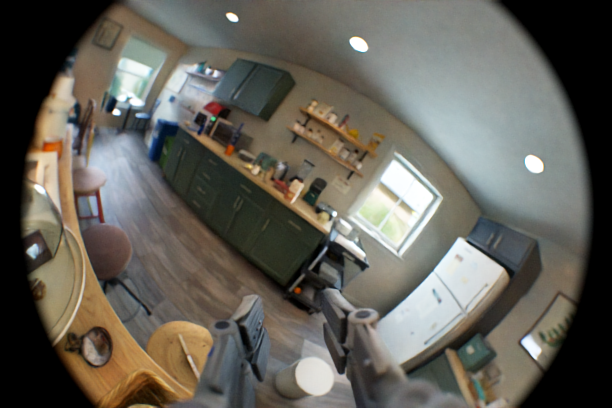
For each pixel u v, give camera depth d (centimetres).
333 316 8.3
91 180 38.1
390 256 203.7
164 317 71.5
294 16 71.8
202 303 105.4
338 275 175.9
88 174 37.0
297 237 159.0
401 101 127.4
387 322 152.8
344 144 187.8
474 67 32.7
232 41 145.9
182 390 12.0
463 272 99.4
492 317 59.7
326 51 113.9
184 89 208.1
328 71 155.4
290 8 61.9
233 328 6.3
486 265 76.7
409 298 149.8
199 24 95.8
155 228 123.9
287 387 68.0
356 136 169.6
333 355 8.3
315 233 155.0
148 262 93.3
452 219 175.7
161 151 204.5
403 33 47.4
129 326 45.0
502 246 75.6
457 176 160.3
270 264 172.7
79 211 49.8
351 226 205.8
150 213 130.6
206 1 50.0
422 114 120.3
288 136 197.9
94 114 92.5
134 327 47.5
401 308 150.0
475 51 23.9
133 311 54.9
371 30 59.7
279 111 192.3
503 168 69.0
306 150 197.9
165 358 24.8
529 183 45.4
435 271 138.0
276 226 161.5
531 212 54.3
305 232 156.4
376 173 186.3
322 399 75.9
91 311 8.6
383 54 78.9
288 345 118.0
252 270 178.8
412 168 180.8
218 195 169.2
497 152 65.6
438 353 77.4
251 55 175.7
